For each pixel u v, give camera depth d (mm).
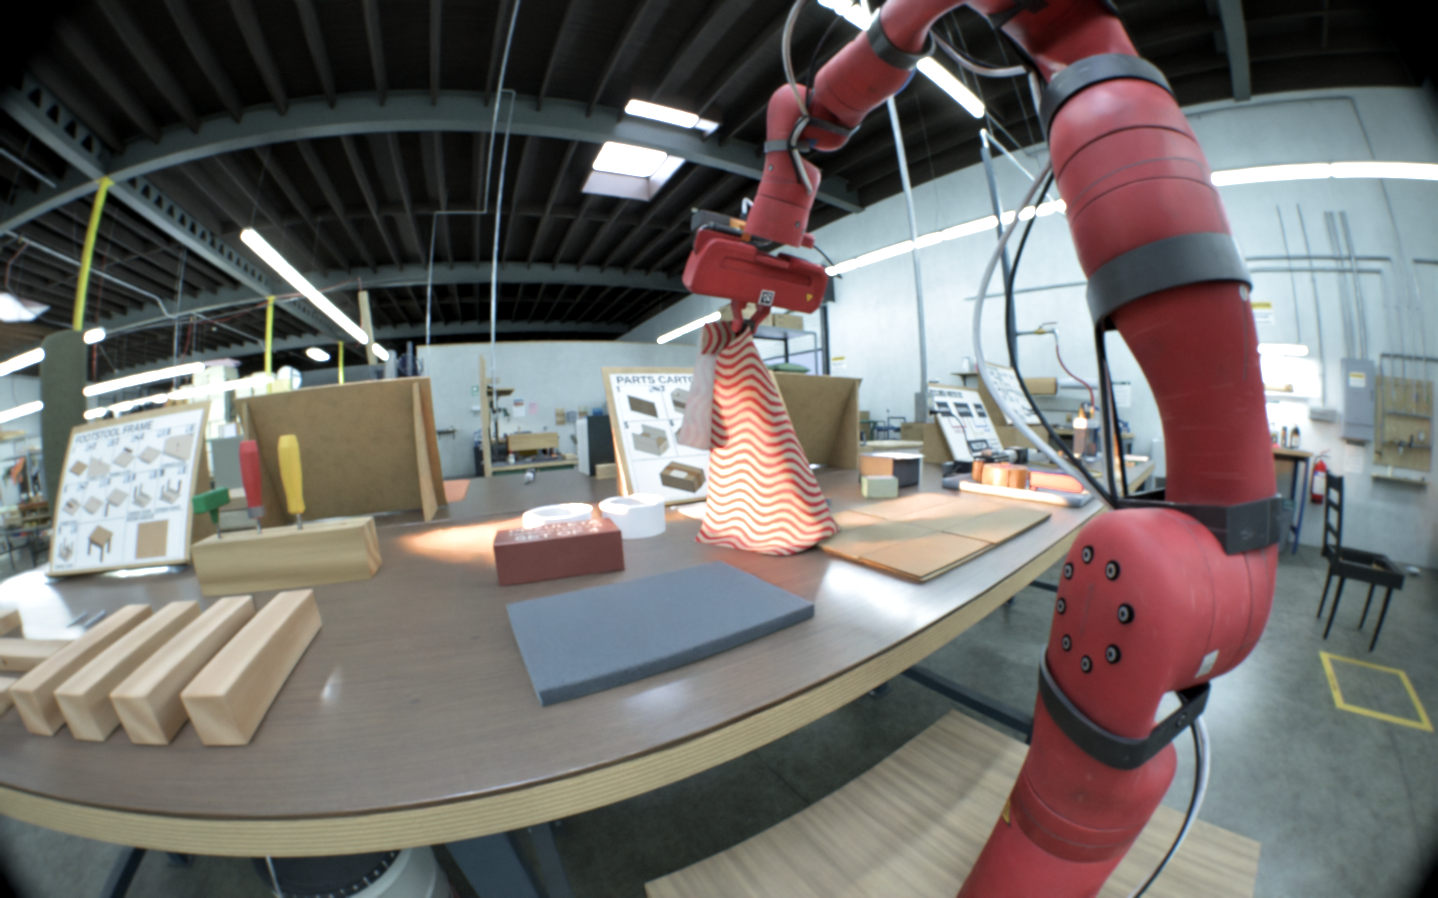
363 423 711
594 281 9853
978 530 571
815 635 335
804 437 1358
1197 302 107
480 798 165
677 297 12338
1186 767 660
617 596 397
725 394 586
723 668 294
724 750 238
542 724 226
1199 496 135
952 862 248
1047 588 1824
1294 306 1544
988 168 1721
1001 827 181
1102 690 130
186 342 6634
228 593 332
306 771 141
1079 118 121
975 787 327
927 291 5503
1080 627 152
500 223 6867
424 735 198
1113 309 146
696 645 305
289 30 1315
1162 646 105
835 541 568
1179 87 1701
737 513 611
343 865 350
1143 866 163
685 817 943
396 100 2802
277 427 605
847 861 273
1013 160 1908
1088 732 130
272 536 370
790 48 3126
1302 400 1650
